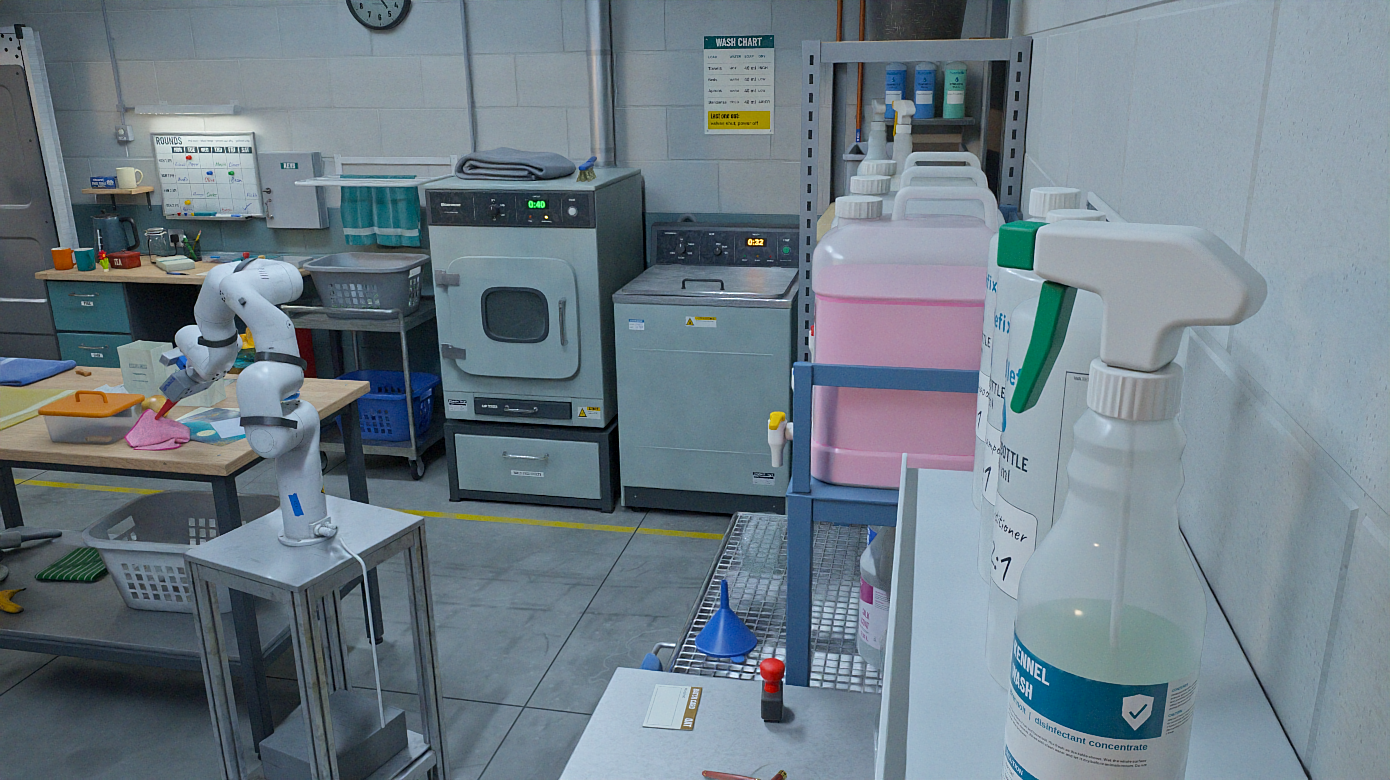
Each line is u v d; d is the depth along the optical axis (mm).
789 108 4446
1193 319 370
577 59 4573
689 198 4649
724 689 1565
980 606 655
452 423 4402
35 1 5033
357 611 3603
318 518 2366
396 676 3217
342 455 5047
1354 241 483
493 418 4333
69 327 4949
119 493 4636
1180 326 376
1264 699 557
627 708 1523
